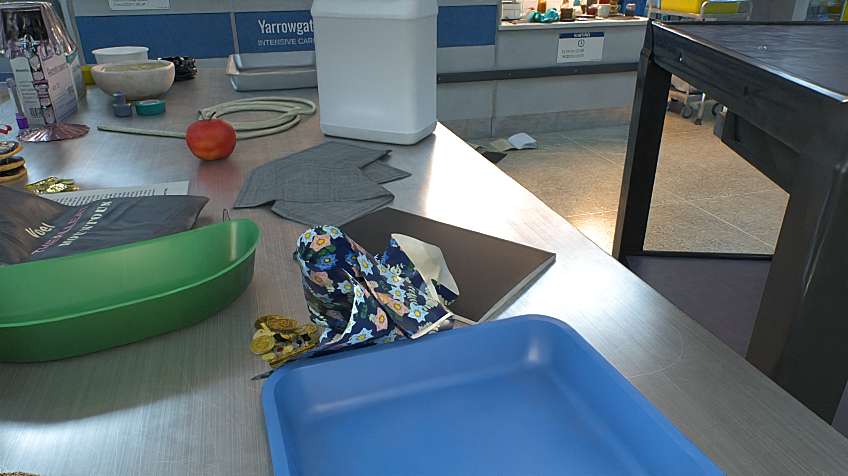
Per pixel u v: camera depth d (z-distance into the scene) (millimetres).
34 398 404
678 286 958
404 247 480
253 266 542
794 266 463
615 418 361
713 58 646
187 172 826
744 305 905
